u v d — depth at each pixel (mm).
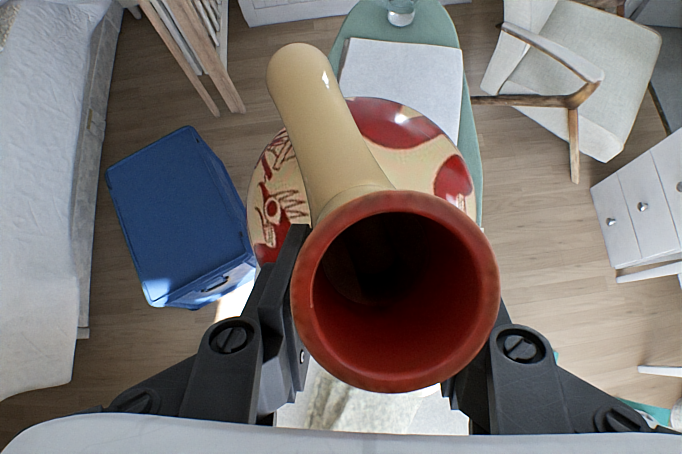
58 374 1224
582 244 1529
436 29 788
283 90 114
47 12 1314
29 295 1069
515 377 63
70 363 1258
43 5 1301
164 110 1827
